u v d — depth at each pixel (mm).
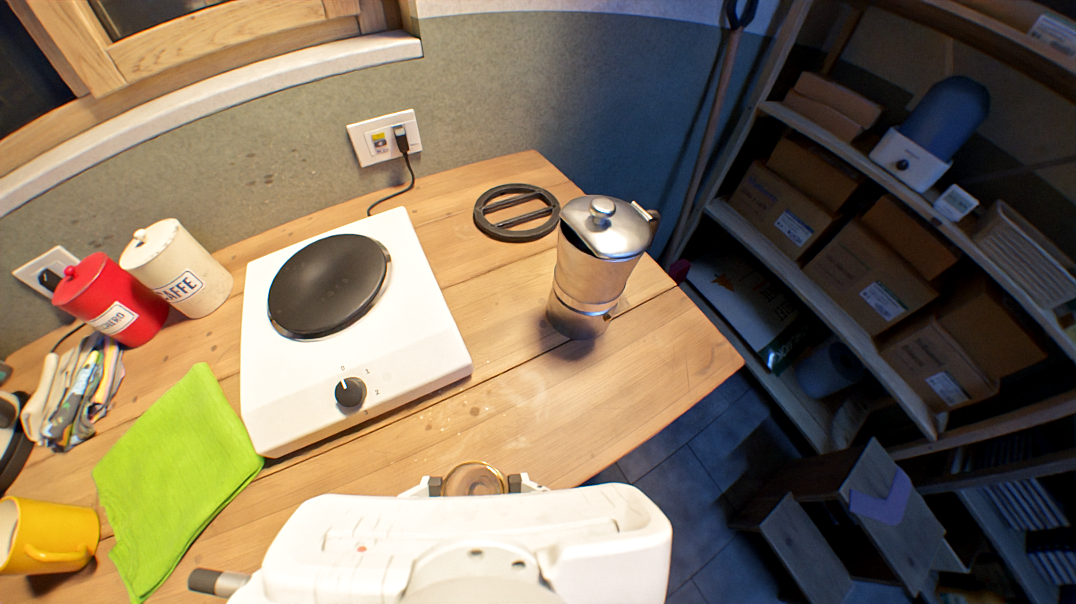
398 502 149
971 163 559
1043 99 339
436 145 544
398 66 406
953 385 562
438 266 441
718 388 1256
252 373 268
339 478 269
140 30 254
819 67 849
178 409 275
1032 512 363
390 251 376
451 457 292
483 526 134
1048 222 414
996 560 527
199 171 351
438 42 406
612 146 767
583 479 285
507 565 105
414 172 564
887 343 744
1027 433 450
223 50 338
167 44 275
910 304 654
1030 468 350
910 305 655
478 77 481
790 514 765
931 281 606
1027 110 382
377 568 97
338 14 380
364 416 288
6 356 273
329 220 498
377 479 273
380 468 279
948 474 566
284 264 341
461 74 463
